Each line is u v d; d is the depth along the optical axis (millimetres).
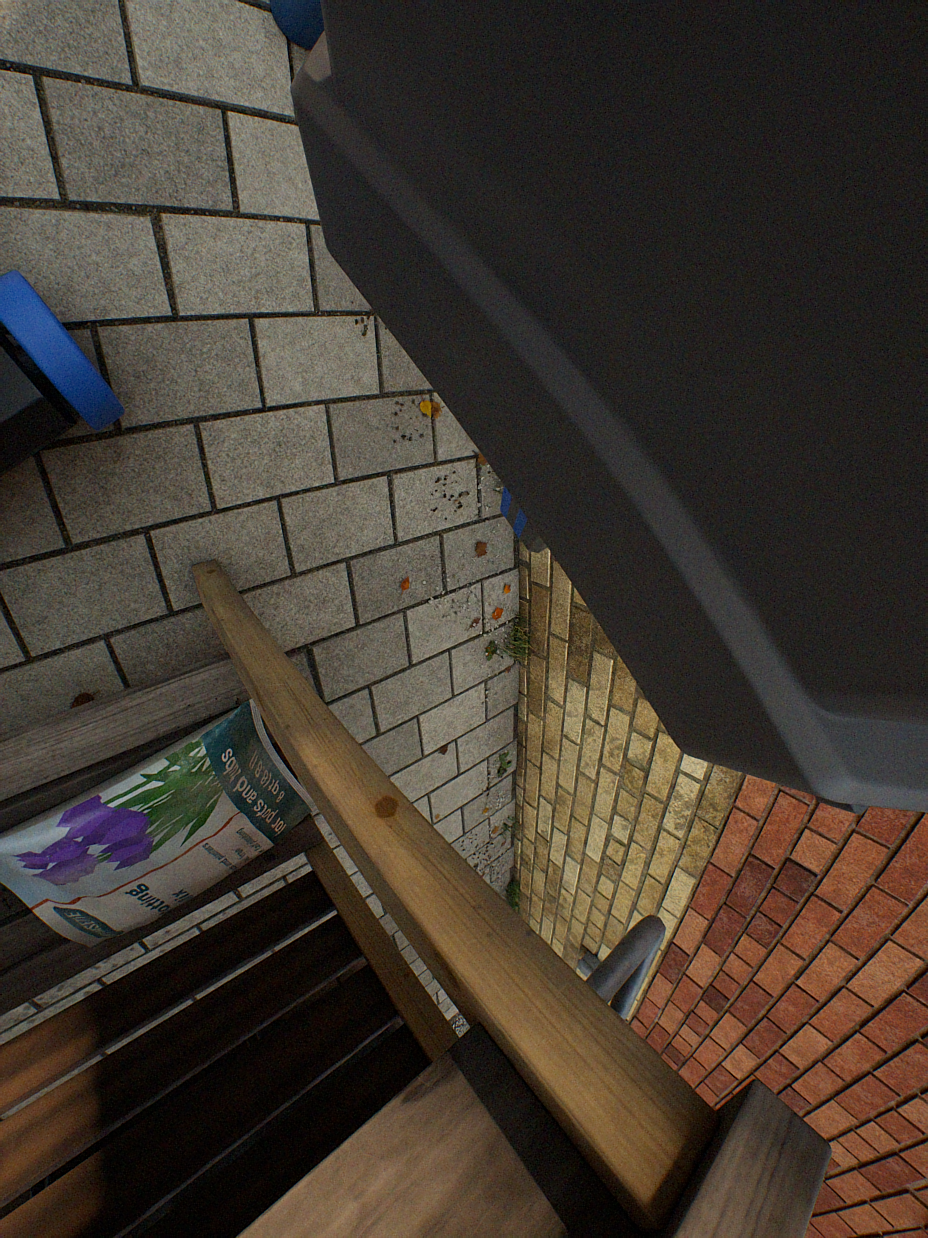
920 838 633
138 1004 542
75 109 452
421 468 996
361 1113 443
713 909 1051
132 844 481
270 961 611
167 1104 441
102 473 617
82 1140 403
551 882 1680
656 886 1206
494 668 1353
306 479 839
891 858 681
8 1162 378
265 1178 387
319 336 763
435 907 225
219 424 709
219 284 634
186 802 519
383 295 54
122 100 477
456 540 1116
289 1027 529
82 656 668
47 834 432
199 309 629
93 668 684
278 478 804
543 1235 125
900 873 669
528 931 210
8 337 494
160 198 545
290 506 835
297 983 583
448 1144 150
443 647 1196
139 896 500
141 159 514
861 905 738
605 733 1215
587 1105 142
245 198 613
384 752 1177
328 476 865
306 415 799
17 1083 443
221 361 677
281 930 658
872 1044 770
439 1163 145
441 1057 180
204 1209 362
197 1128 423
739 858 951
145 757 531
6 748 423
